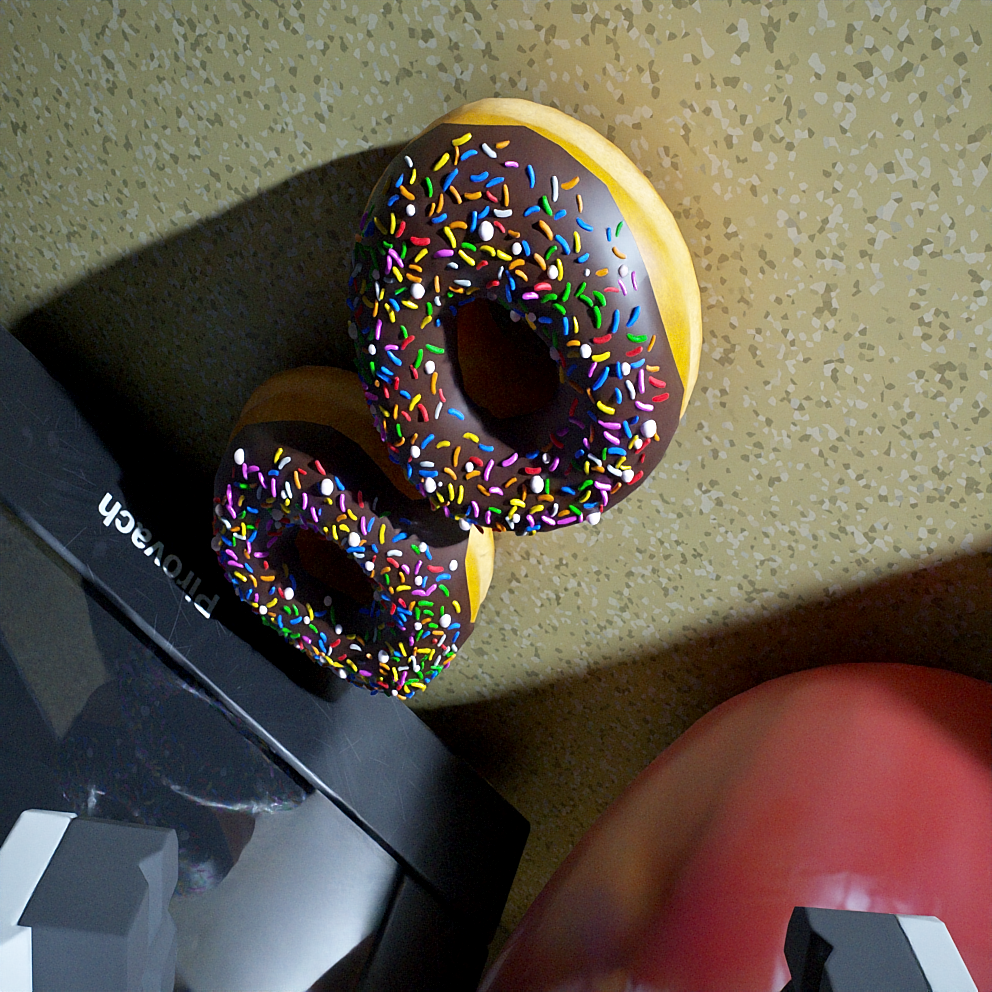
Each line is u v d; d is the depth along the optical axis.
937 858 0.271
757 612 0.393
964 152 0.280
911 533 0.350
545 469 0.330
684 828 0.306
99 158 0.397
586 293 0.292
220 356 0.429
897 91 0.279
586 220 0.289
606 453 0.314
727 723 0.348
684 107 0.303
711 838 0.296
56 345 0.465
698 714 0.435
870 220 0.300
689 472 0.371
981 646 0.363
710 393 0.350
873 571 0.363
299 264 0.388
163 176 0.390
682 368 0.311
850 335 0.321
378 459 0.371
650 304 0.295
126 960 0.100
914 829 0.279
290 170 0.367
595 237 0.290
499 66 0.318
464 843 0.471
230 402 0.442
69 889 0.103
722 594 0.395
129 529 0.442
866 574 0.365
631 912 0.289
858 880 0.269
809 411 0.340
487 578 0.412
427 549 0.375
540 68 0.313
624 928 0.286
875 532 0.355
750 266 0.321
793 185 0.303
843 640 0.385
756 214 0.312
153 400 0.460
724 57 0.291
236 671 0.445
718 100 0.298
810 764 0.307
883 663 0.356
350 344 0.399
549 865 0.535
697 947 0.268
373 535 0.370
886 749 0.306
